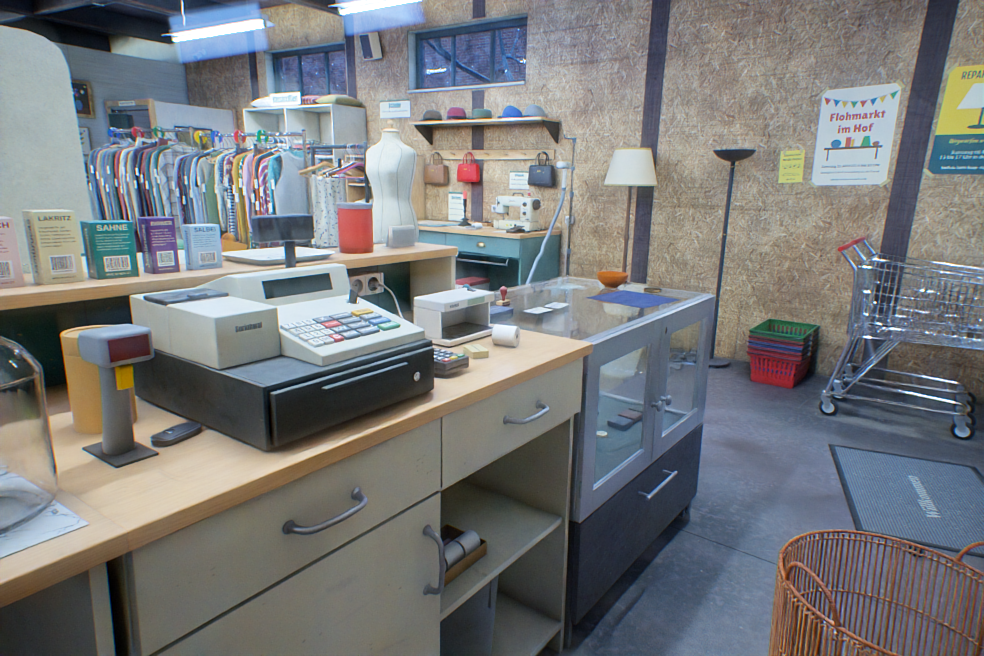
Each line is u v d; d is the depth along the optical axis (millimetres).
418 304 1575
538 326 5528
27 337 1189
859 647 1231
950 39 3828
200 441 990
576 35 5169
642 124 4965
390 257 1622
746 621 2000
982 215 3875
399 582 1185
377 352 1111
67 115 2665
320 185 4228
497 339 1560
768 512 2646
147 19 8232
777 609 1434
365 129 6748
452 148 6123
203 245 1290
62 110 2650
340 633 1083
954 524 2610
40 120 2599
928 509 2718
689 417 2376
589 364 1652
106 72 7822
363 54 6387
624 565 2066
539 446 1753
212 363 1002
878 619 2040
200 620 867
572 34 5188
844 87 4159
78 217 2746
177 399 1079
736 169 4621
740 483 2886
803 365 4326
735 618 2011
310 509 985
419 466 1177
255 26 5786
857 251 3825
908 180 4043
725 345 4892
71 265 1111
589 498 1780
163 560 811
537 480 1779
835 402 3721
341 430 1038
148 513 785
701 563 2283
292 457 938
